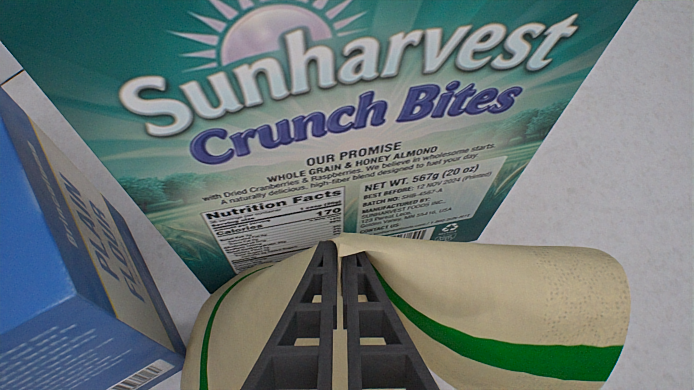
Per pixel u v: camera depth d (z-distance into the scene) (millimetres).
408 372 125
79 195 316
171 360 354
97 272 263
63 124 464
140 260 400
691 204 442
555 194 444
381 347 126
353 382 117
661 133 468
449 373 212
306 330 141
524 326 170
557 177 450
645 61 498
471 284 162
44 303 214
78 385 299
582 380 187
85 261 253
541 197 443
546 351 176
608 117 474
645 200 443
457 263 162
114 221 381
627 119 473
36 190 237
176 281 412
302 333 141
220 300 310
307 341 199
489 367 188
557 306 169
